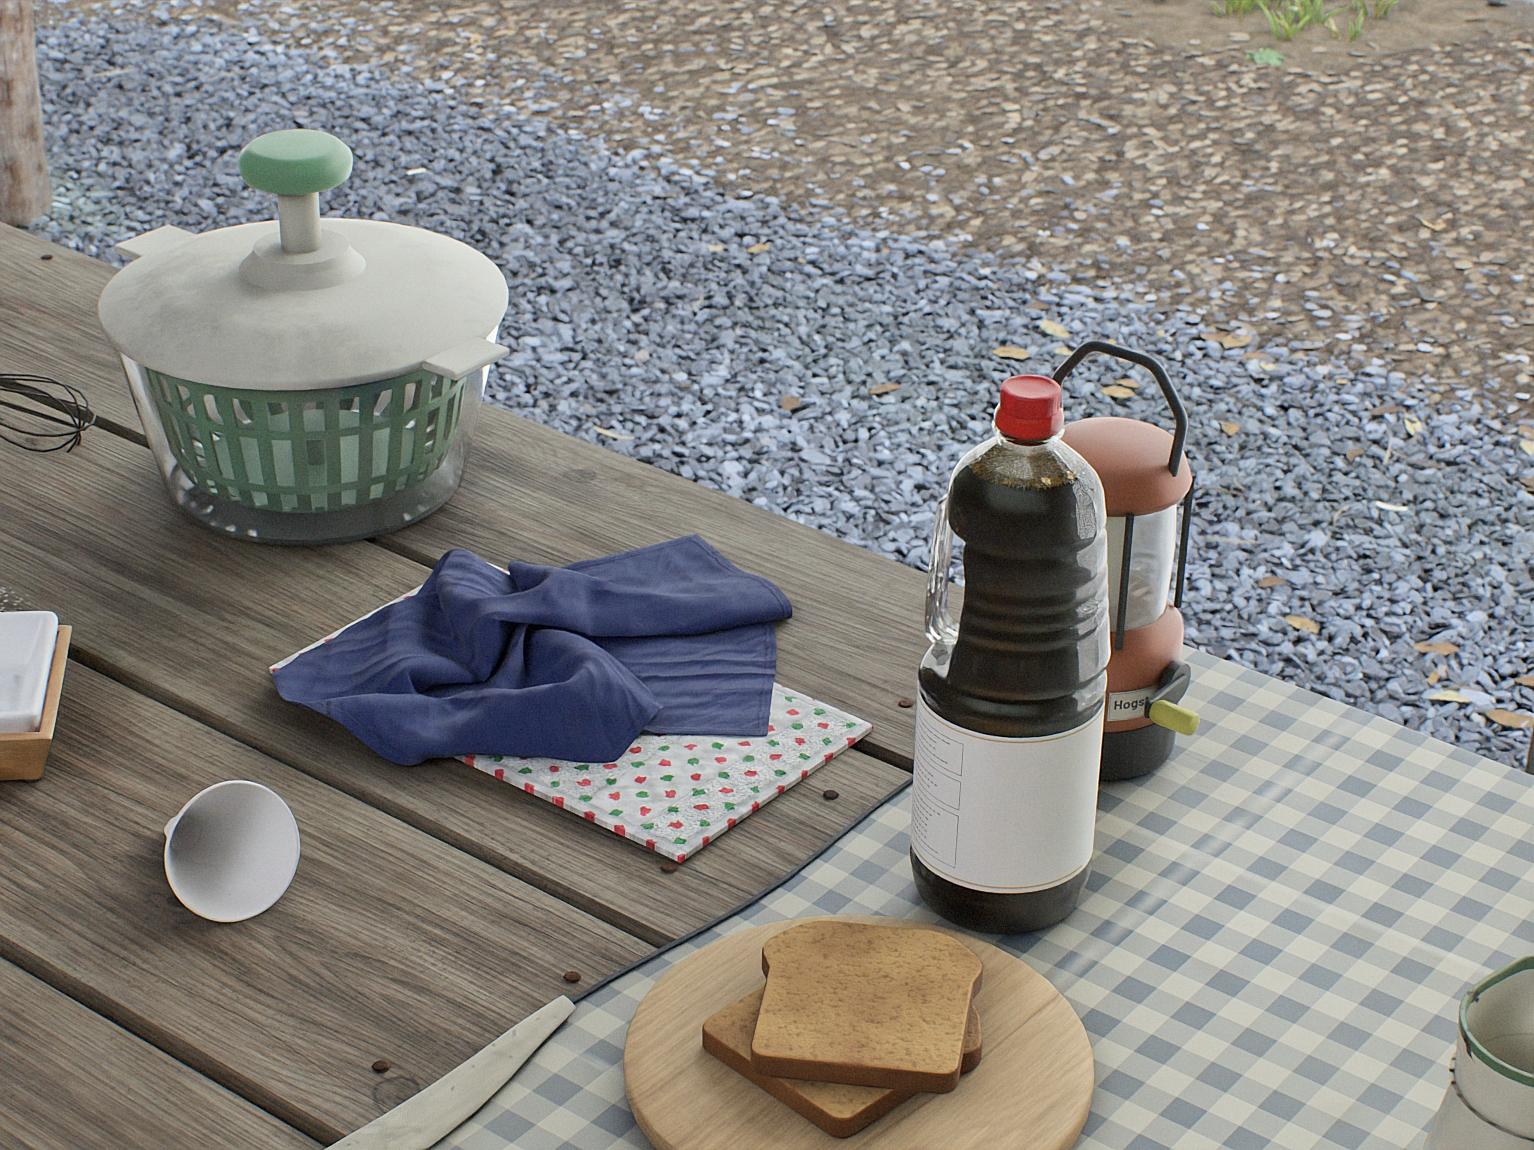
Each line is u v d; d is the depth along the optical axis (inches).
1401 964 58.56
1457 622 130.45
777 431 146.04
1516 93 191.10
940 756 57.60
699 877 60.93
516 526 74.34
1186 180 176.63
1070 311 160.11
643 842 61.80
